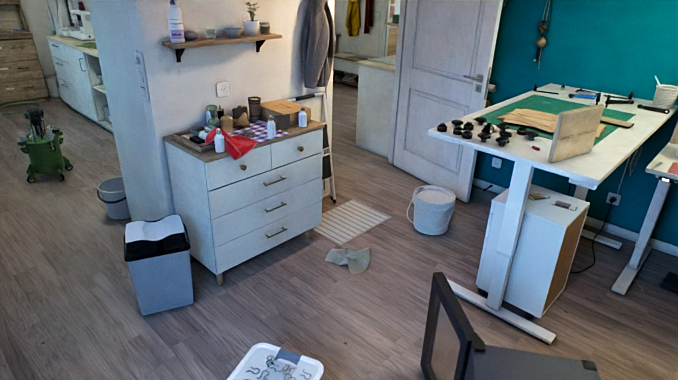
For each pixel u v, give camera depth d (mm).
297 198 2876
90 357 2176
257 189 2603
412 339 2348
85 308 2481
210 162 2309
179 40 2356
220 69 2691
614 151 2055
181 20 2333
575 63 3216
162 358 2183
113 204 3272
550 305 2524
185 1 2407
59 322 2380
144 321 2405
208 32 2493
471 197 3854
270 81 2992
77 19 5278
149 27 2314
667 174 2335
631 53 2969
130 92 2623
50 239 3083
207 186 2358
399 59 4038
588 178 1785
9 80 5681
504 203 2382
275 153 2616
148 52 2350
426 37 3696
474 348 1536
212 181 2355
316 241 3164
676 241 3111
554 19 3226
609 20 2999
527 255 2371
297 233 2984
